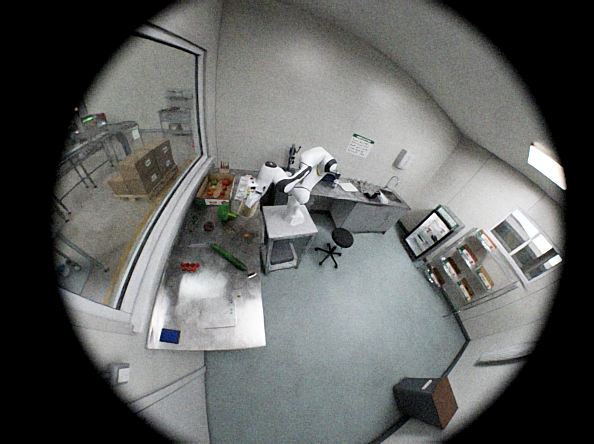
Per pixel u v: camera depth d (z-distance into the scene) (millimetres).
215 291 720
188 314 581
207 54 654
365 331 1566
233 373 929
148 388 270
